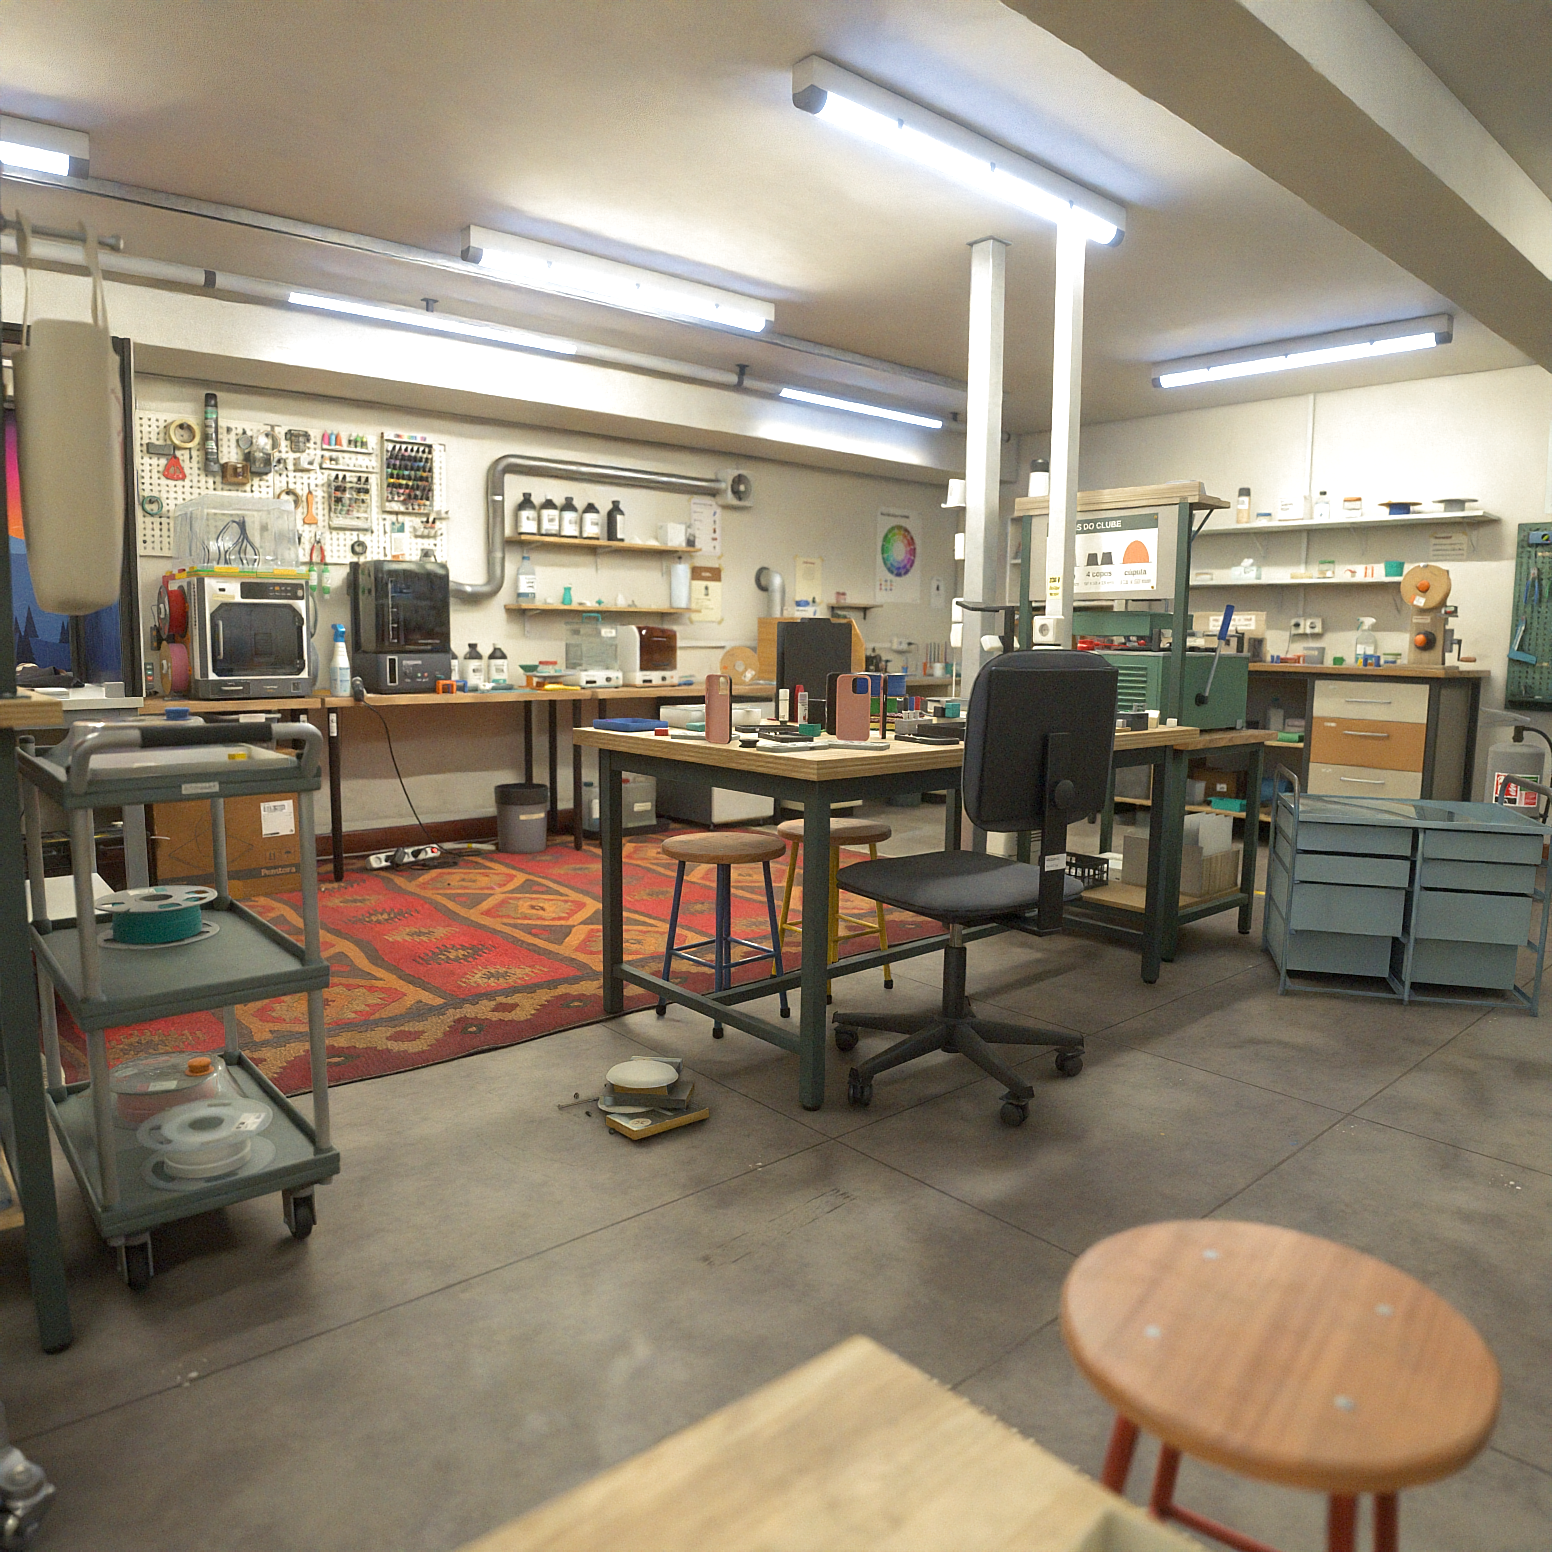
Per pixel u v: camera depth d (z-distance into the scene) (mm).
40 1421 1311
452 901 4066
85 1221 1790
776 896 4225
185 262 3780
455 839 5247
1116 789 5961
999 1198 1948
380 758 4979
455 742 5212
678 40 2358
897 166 3008
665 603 5921
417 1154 2081
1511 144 2687
